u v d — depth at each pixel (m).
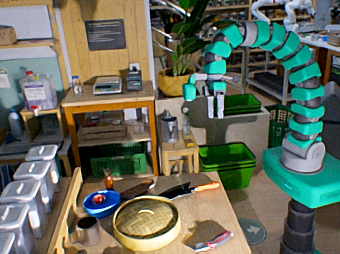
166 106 2.975
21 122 3.234
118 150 3.378
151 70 3.160
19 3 2.776
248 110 3.116
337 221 2.520
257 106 3.109
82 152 3.441
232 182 2.924
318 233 2.417
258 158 3.270
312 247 1.673
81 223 1.225
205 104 2.999
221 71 1.241
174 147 2.751
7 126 3.238
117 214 1.299
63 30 2.941
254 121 3.107
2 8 2.847
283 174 1.467
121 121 3.218
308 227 1.608
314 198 1.357
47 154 1.408
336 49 4.083
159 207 1.282
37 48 2.998
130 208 1.296
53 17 2.854
